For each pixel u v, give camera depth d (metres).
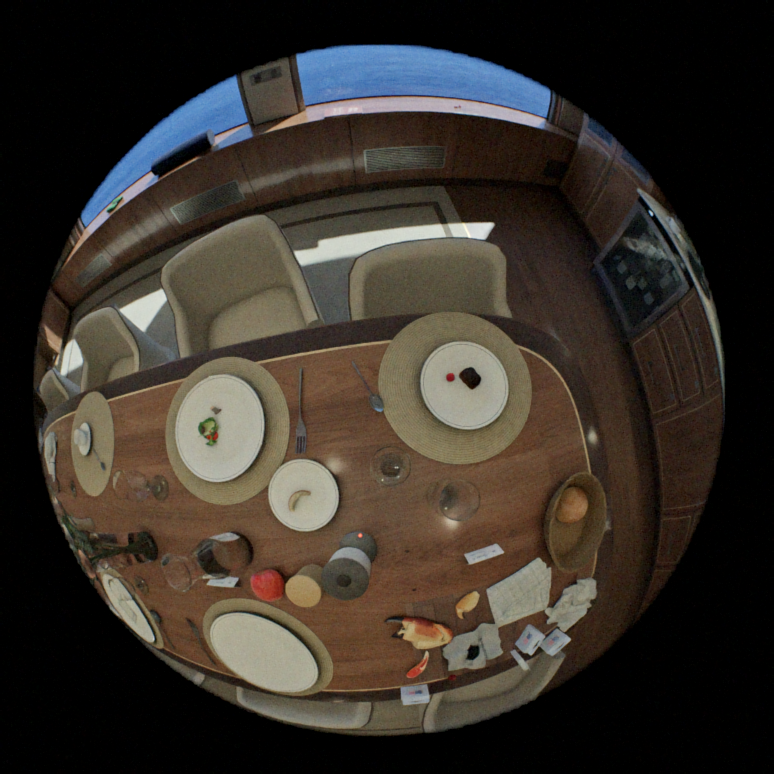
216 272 0.929
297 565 0.611
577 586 0.534
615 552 1.191
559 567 0.519
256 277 1.038
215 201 1.595
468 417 0.681
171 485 0.663
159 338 1.633
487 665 0.508
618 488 1.300
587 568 0.569
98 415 0.718
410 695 0.451
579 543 0.582
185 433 0.685
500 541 0.612
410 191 1.886
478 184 1.895
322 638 0.555
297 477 0.661
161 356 1.015
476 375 0.683
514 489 0.644
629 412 1.414
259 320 1.079
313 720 0.408
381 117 1.259
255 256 0.944
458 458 0.666
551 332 1.559
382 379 0.720
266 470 0.670
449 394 0.699
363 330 0.759
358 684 0.506
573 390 0.702
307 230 1.801
